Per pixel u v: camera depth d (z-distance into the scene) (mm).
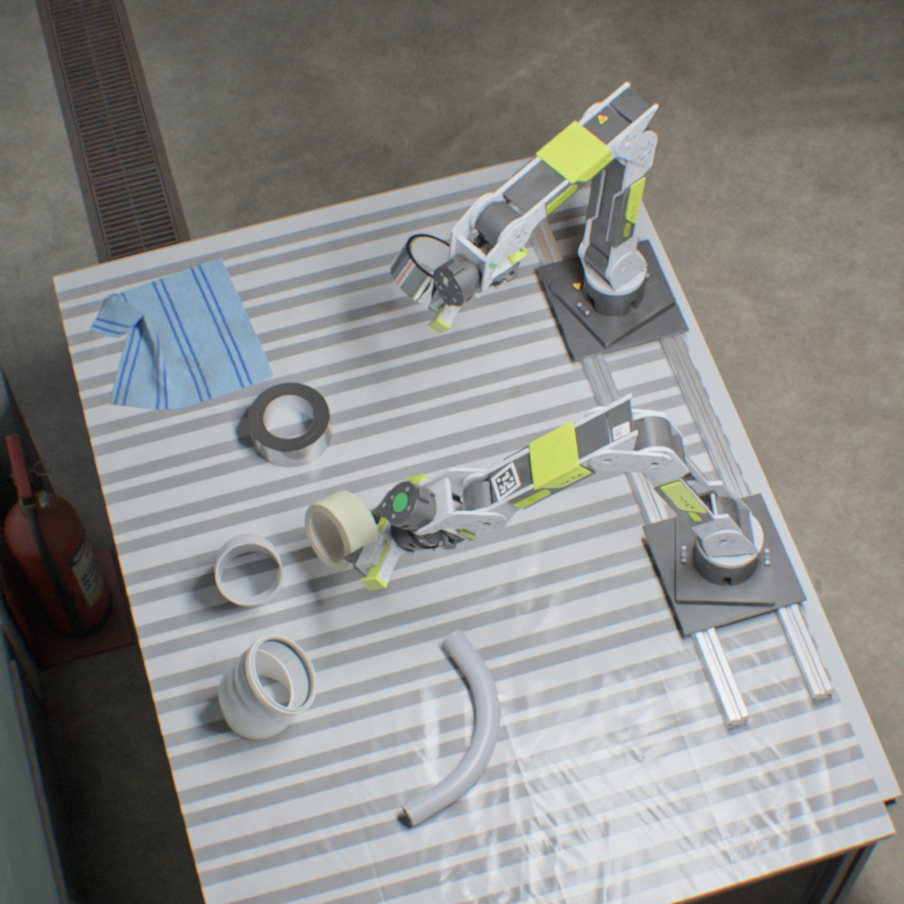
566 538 2835
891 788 2626
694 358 2994
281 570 2720
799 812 2610
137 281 3089
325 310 3052
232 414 2957
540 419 2940
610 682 2716
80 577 3372
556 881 2569
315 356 3008
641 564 2811
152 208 4067
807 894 2933
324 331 3031
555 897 2557
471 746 2642
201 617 2782
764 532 2775
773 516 2849
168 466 2912
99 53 4298
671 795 2628
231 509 2872
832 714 2683
